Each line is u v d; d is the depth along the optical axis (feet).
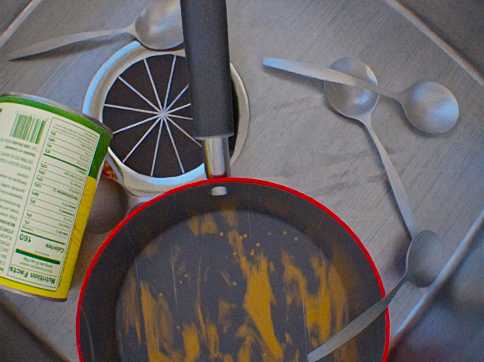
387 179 1.122
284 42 1.154
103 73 1.135
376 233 1.108
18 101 0.889
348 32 1.160
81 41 1.149
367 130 1.134
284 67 1.112
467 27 1.055
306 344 1.066
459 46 1.133
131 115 1.129
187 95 1.135
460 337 0.872
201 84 0.943
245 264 1.084
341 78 1.100
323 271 1.084
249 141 1.127
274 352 1.063
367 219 1.111
